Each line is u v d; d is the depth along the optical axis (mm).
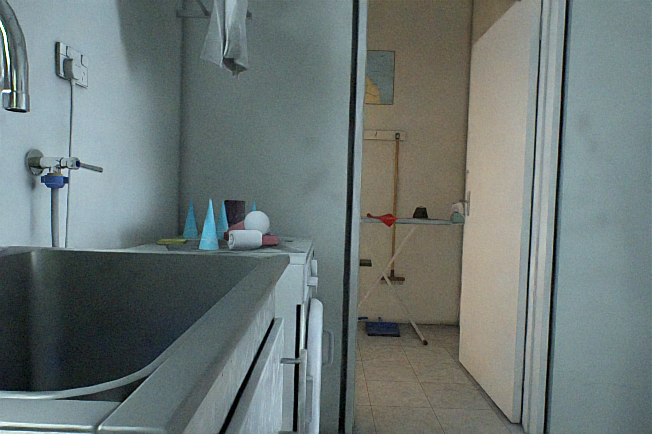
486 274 2360
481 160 2489
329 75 1813
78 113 1086
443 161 3561
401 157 3563
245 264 754
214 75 1817
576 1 1792
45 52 954
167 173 1693
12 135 863
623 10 1792
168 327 752
